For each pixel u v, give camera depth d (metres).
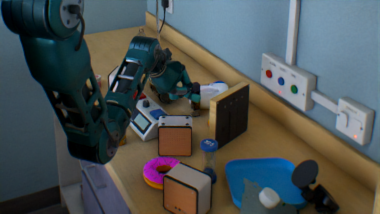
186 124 1.223
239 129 1.329
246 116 1.342
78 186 2.309
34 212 2.300
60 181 2.287
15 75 2.091
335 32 1.171
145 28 2.228
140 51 1.092
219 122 1.244
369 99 1.101
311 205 1.058
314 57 1.253
